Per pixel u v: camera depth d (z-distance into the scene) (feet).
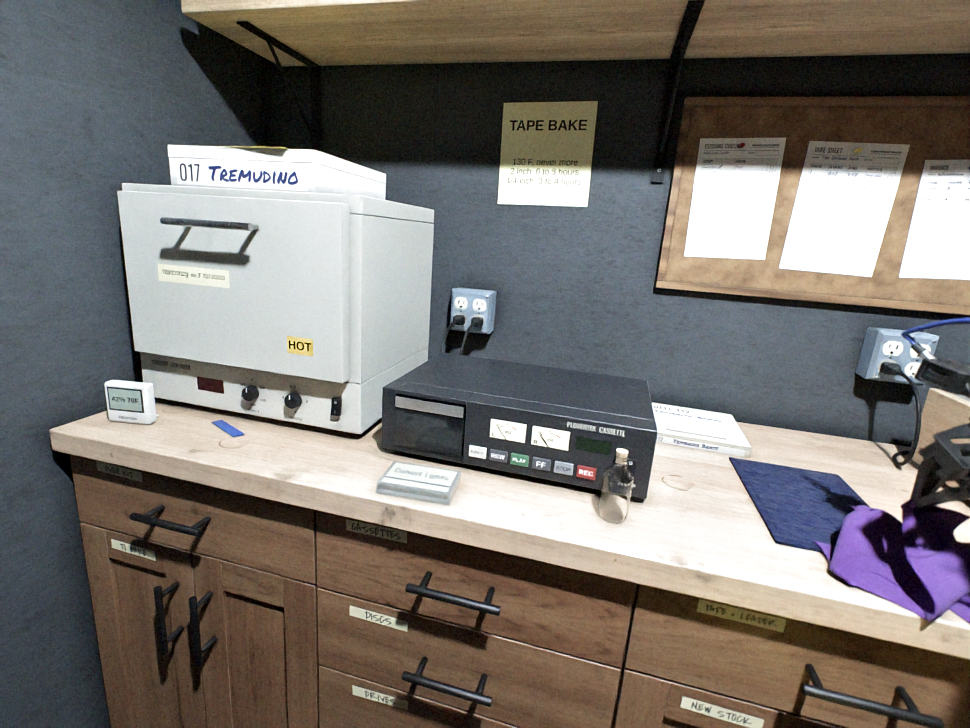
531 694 2.348
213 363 2.968
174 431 2.798
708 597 1.919
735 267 3.413
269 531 2.560
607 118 3.456
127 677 3.190
